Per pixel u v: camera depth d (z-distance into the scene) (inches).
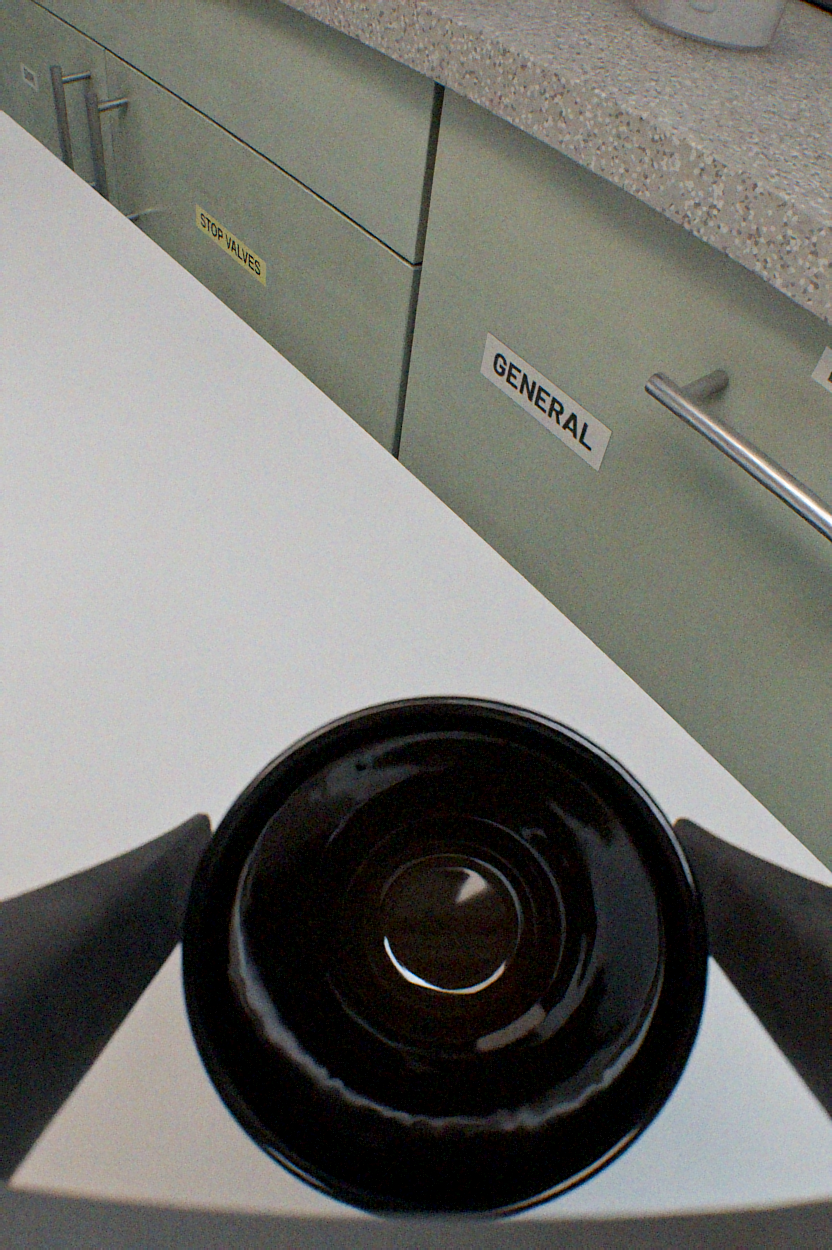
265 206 28.25
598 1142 5.30
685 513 20.01
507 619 16.39
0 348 19.71
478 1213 5.15
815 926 4.16
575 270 19.28
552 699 15.45
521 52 16.23
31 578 15.89
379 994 8.63
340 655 15.57
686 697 22.75
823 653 18.48
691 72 16.73
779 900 4.60
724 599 20.19
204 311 21.13
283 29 23.16
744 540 18.94
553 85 16.03
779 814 21.74
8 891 12.49
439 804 7.90
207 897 5.78
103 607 15.67
